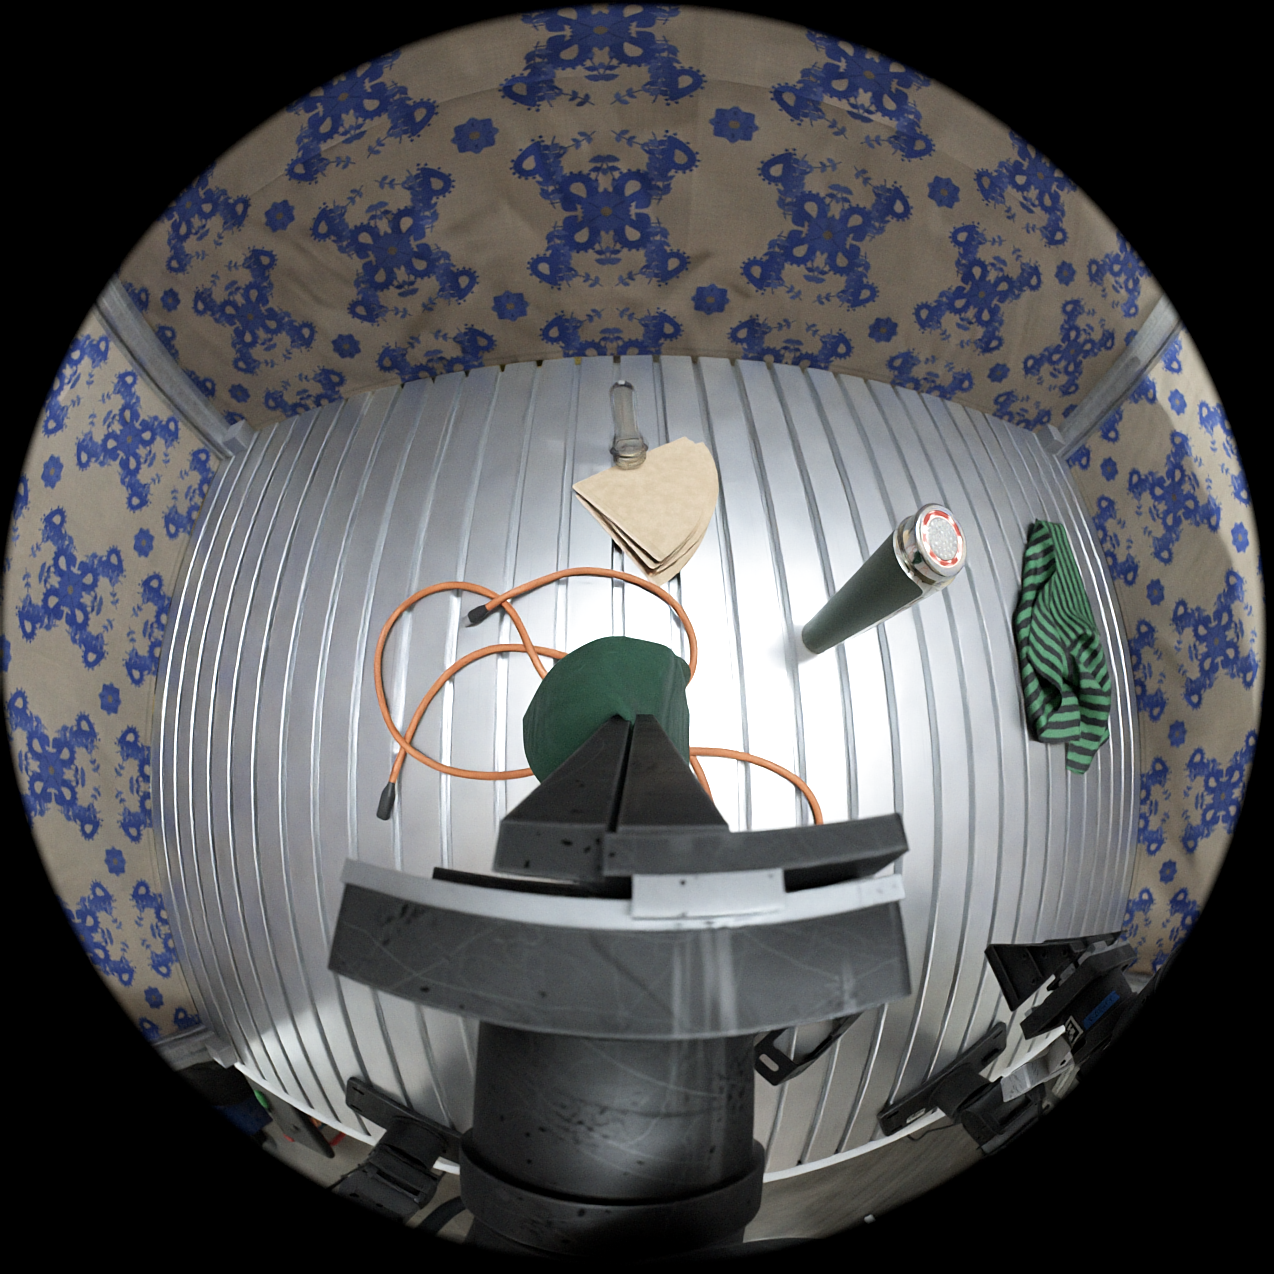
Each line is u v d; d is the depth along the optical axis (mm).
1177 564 220
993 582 362
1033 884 263
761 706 327
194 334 225
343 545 372
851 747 322
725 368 438
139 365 181
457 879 77
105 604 227
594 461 393
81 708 173
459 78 83
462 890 59
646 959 51
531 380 432
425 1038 240
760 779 311
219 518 392
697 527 359
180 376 263
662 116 154
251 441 433
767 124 149
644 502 363
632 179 224
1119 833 263
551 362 441
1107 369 247
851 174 181
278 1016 214
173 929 221
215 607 353
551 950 52
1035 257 169
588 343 424
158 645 333
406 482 391
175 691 321
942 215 186
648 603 351
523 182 217
